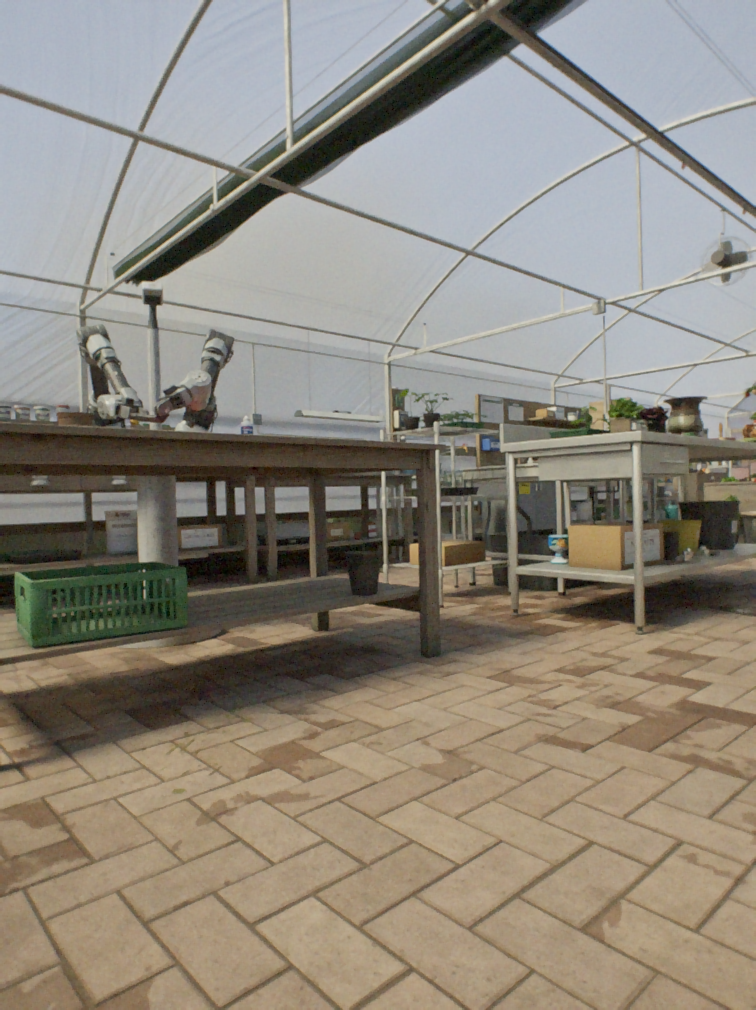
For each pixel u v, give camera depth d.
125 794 1.350
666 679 2.055
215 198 3.100
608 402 4.863
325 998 0.783
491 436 7.584
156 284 2.884
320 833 1.172
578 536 3.110
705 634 2.673
